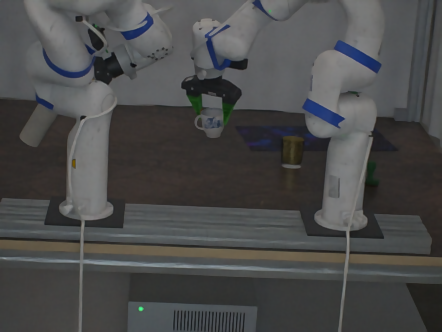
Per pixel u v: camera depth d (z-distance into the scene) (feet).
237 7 12.194
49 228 8.801
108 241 8.855
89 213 8.867
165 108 12.423
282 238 8.909
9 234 8.802
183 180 10.289
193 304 11.056
